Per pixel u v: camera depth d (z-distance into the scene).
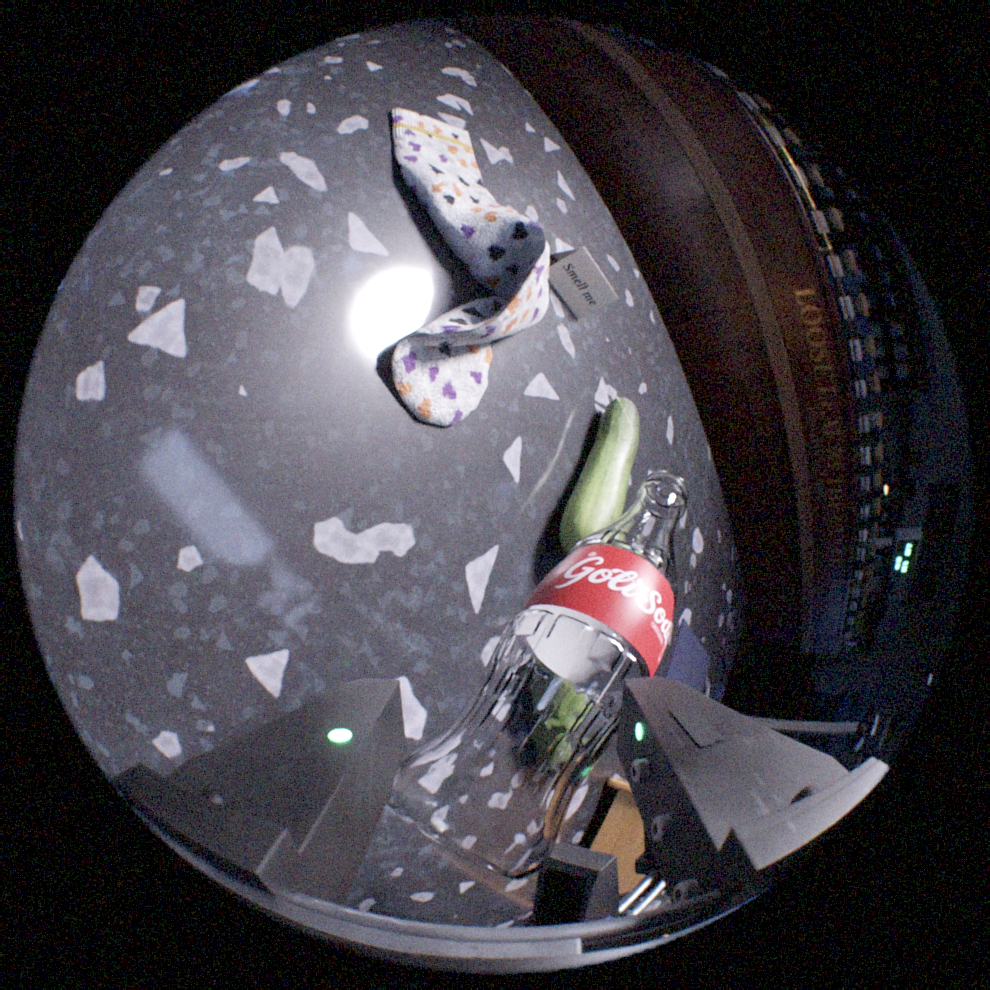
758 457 0.885
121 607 0.137
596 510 0.331
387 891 0.213
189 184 0.145
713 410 0.875
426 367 0.261
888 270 1.434
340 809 0.061
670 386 0.555
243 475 0.189
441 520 0.275
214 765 0.060
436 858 0.250
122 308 0.134
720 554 0.701
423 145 0.256
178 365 0.162
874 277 1.640
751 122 0.361
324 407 0.221
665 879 0.053
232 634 0.179
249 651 0.184
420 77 0.259
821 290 0.530
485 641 0.298
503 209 0.275
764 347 0.697
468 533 0.291
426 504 0.268
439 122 0.268
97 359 0.128
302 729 0.082
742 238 0.553
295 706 0.198
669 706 0.092
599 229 0.452
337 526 0.225
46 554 0.104
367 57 0.211
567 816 0.370
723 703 2.550
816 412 0.699
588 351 0.407
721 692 0.760
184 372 0.165
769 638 1.312
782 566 1.056
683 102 0.410
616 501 0.341
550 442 0.357
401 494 0.255
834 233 1.589
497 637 0.306
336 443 0.226
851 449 0.686
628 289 0.488
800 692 2.218
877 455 0.683
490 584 0.303
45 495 0.106
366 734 0.083
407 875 0.229
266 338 0.196
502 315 0.251
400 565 0.252
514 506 0.323
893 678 3.218
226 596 0.179
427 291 0.271
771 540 1.019
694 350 0.795
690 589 0.586
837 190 1.388
